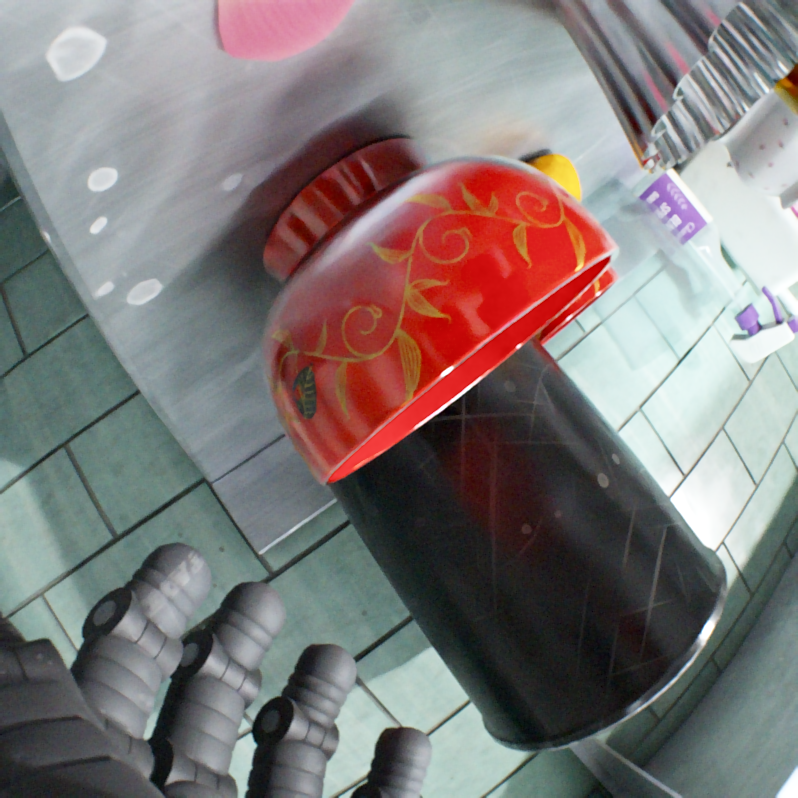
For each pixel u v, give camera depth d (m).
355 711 0.406
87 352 0.459
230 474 0.436
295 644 0.417
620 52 0.105
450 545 0.252
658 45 0.087
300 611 0.427
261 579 0.430
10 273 0.464
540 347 0.296
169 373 0.204
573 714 0.226
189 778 0.069
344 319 0.128
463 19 0.124
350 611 0.435
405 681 0.423
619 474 0.260
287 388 0.145
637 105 0.111
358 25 0.105
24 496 0.404
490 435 0.252
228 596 0.108
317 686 0.101
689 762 0.371
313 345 0.134
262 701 0.394
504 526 0.244
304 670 0.105
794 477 0.580
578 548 0.237
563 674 0.229
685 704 0.454
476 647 0.253
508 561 0.241
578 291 0.201
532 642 0.236
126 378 0.460
